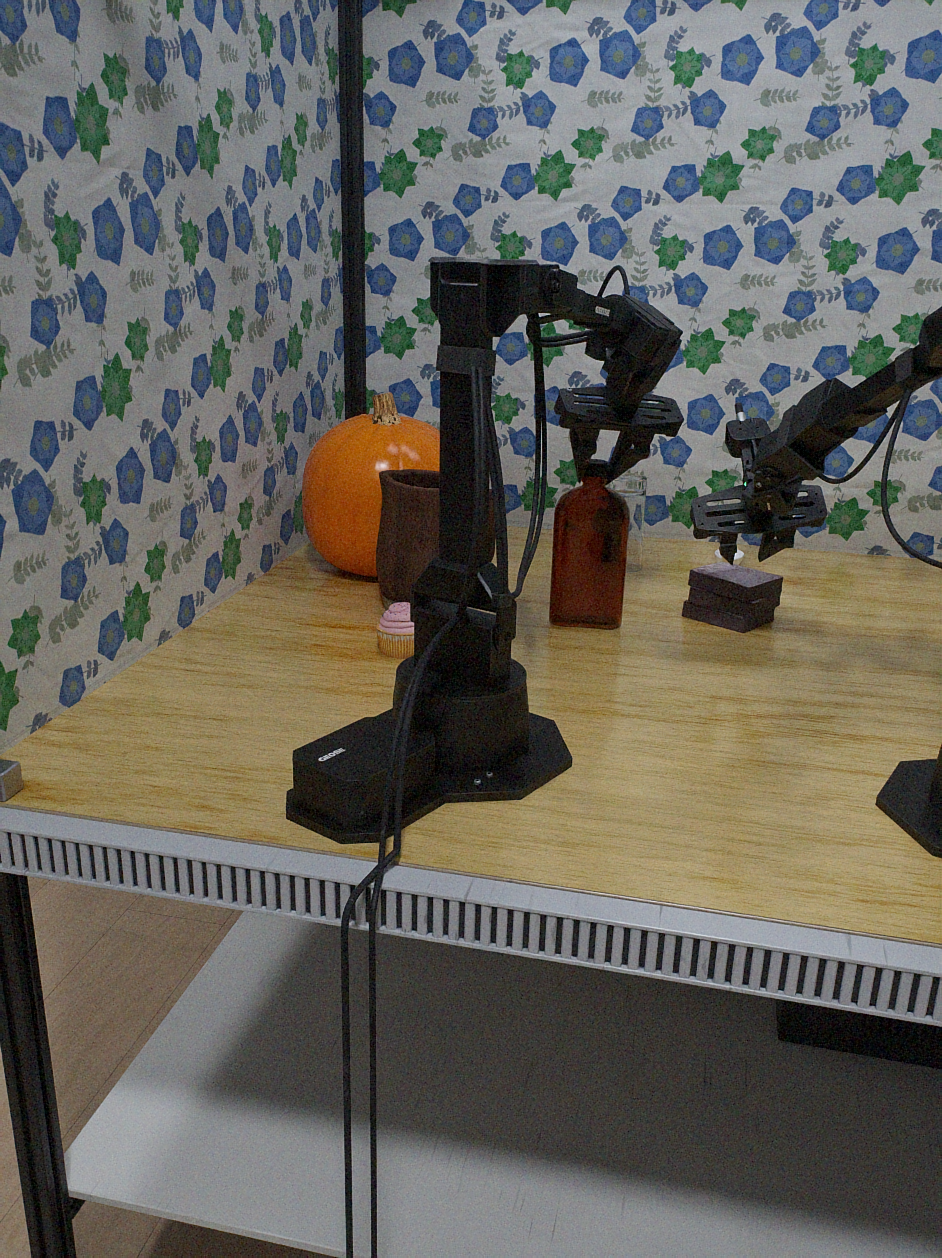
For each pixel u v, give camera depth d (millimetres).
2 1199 1391
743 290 1661
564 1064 1318
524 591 1521
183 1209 1112
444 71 1655
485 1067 1310
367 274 1784
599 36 1591
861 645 1345
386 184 1729
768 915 796
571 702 1157
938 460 1678
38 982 1037
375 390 1846
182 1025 1367
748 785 988
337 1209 1116
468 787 951
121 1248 1327
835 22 1520
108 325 1113
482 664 973
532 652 1295
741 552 1690
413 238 1747
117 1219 1366
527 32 1611
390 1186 1144
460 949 1525
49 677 1073
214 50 1275
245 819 909
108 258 1102
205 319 1318
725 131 1595
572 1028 1378
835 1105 1267
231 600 1453
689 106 1595
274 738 1056
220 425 1386
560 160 1659
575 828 907
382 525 1380
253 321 1451
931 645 1351
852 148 1565
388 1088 1274
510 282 876
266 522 1561
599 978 1473
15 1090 1056
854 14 1512
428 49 1650
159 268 1201
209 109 1277
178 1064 1303
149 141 1156
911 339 1630
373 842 878
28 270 979
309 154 1582
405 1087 1276
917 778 989
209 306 1325
